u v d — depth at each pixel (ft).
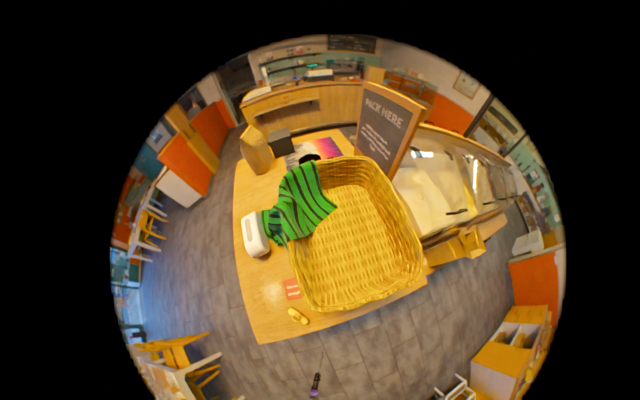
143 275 3.691
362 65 3.295
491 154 1.027
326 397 3.280
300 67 3.136
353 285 1.054
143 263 3.881
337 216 1.164
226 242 4.263
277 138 1.330
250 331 3.688
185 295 3.768
